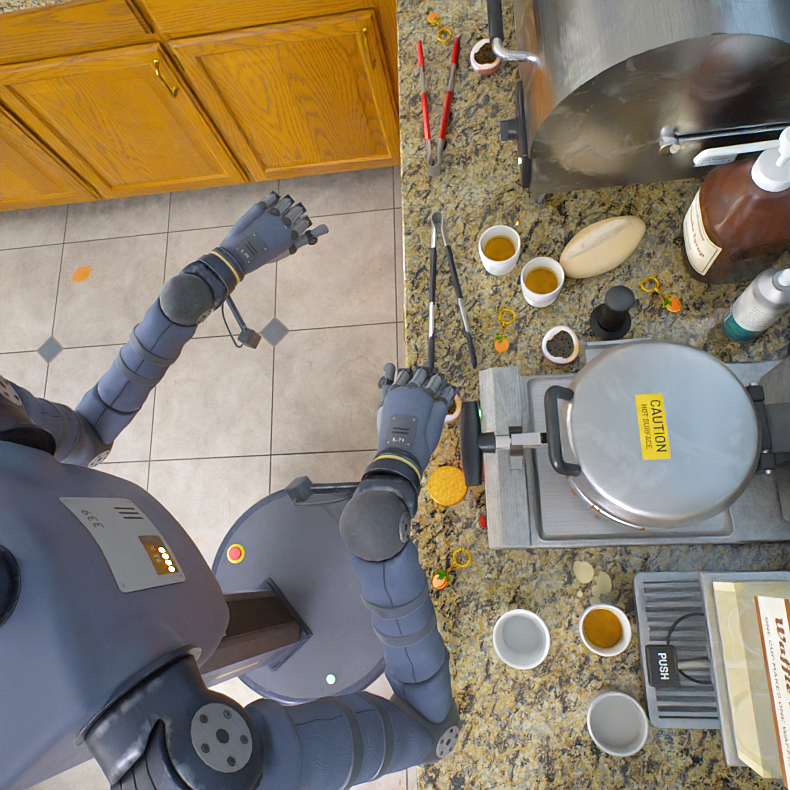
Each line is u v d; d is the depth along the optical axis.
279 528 1.683
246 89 1.726
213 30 1.561
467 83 1.172
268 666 1.592
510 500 0.885
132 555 0.675
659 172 0.986
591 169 0.976
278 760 0.596
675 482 0.726
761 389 0.769
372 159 2.028
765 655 0.567
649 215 1.051
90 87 1.708
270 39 1.565
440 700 0.770
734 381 0.748
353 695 0.746
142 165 2.035
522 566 0.944
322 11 1.514
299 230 0.972
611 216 1.061
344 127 1.880
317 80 1.699
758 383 0.921
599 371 0.775
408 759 0.745
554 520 0.916
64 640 0.545
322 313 2.112
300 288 2.149
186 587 0.728
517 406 0.917
